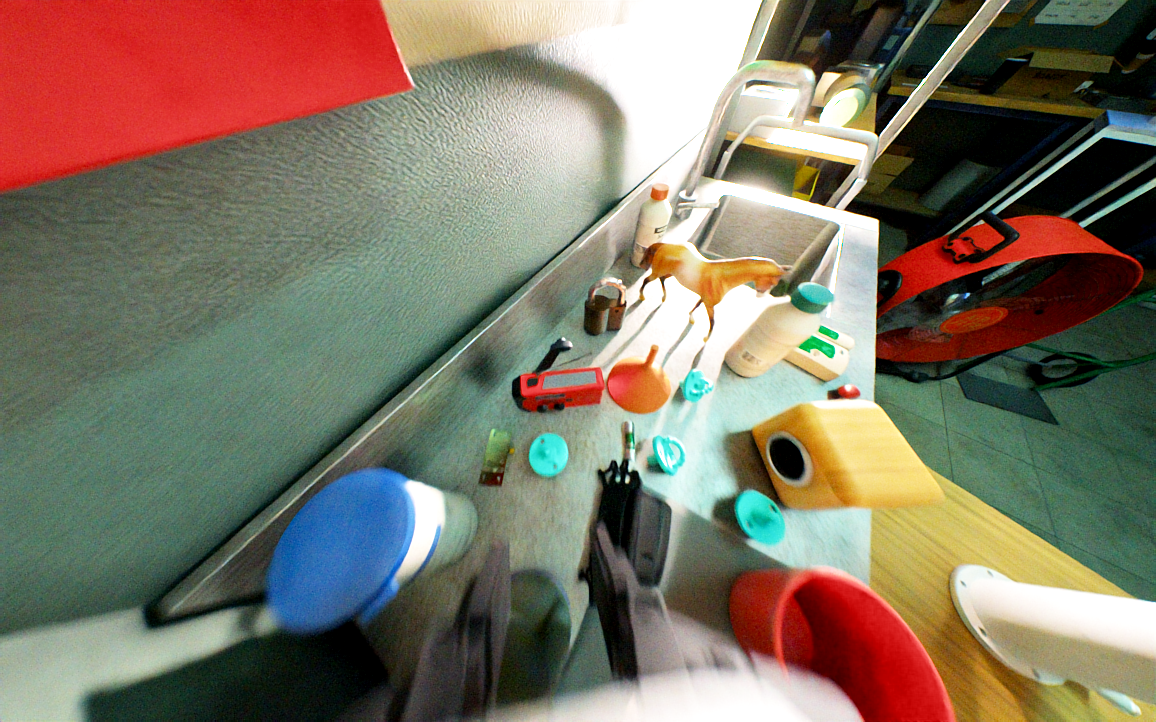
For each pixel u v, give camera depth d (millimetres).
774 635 175
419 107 166
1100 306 928
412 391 253
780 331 310
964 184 1843
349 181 155
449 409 311
